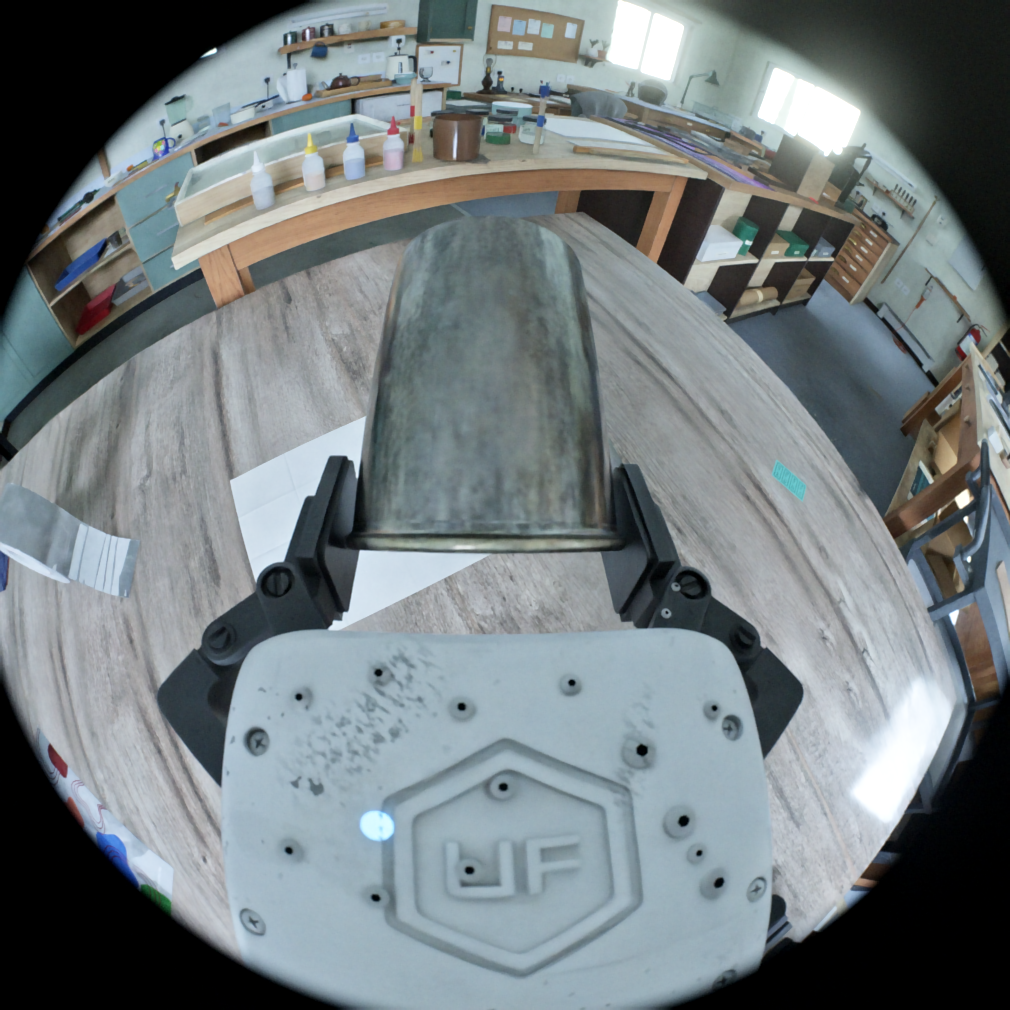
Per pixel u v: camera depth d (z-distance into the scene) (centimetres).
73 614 29.0
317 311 53.9
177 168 105.1
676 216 112.8
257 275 175.2
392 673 6.3
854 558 43.5
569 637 7.2
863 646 37.5
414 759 5.3
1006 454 51.6
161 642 30.8
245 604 8.8
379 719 5.7
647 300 62.3
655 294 63.6
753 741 5.8
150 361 47.9
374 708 5.8
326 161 59.5
